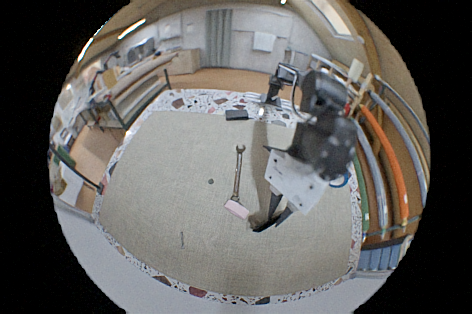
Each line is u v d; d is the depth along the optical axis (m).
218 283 0.217
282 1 0.696
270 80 0.525
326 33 1.011
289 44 1.919
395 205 0.733
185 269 0.230
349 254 0.236
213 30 1.828
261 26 1.695
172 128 0.519
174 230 0.298
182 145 0.470
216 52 2.518
